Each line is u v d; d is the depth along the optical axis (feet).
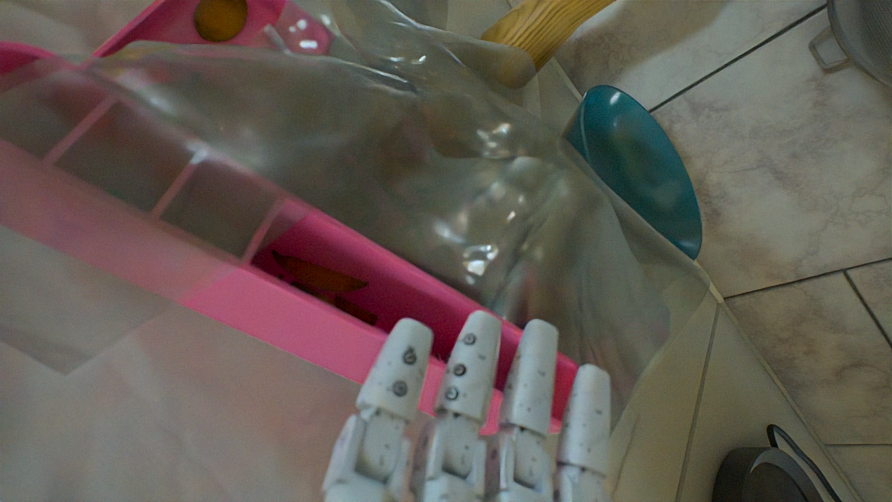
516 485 0.357
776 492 1.148
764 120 1.140
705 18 1.096
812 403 1.475
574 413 0.424
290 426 0.578
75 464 0.449
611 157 1.239
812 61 1.030
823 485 1.446
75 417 0.461
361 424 0.326
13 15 0.554
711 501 1.047
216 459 0.519
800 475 1.231
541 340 0.436
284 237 0.504
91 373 0.480
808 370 1.423
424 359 0.366
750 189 1.241
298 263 0.534
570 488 0.380
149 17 0.576
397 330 0.372
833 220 1.171
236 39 0.681
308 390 0.606
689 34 1.131
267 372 0.584
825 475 1.482
